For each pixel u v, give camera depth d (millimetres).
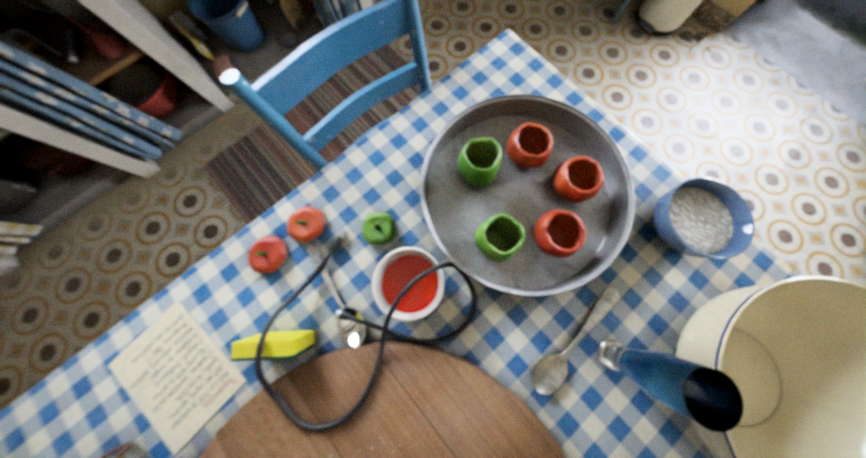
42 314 1122
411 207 423
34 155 1087
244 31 1256
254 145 1290
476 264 398
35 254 1181
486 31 1441
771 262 397
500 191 424
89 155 1046
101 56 973
